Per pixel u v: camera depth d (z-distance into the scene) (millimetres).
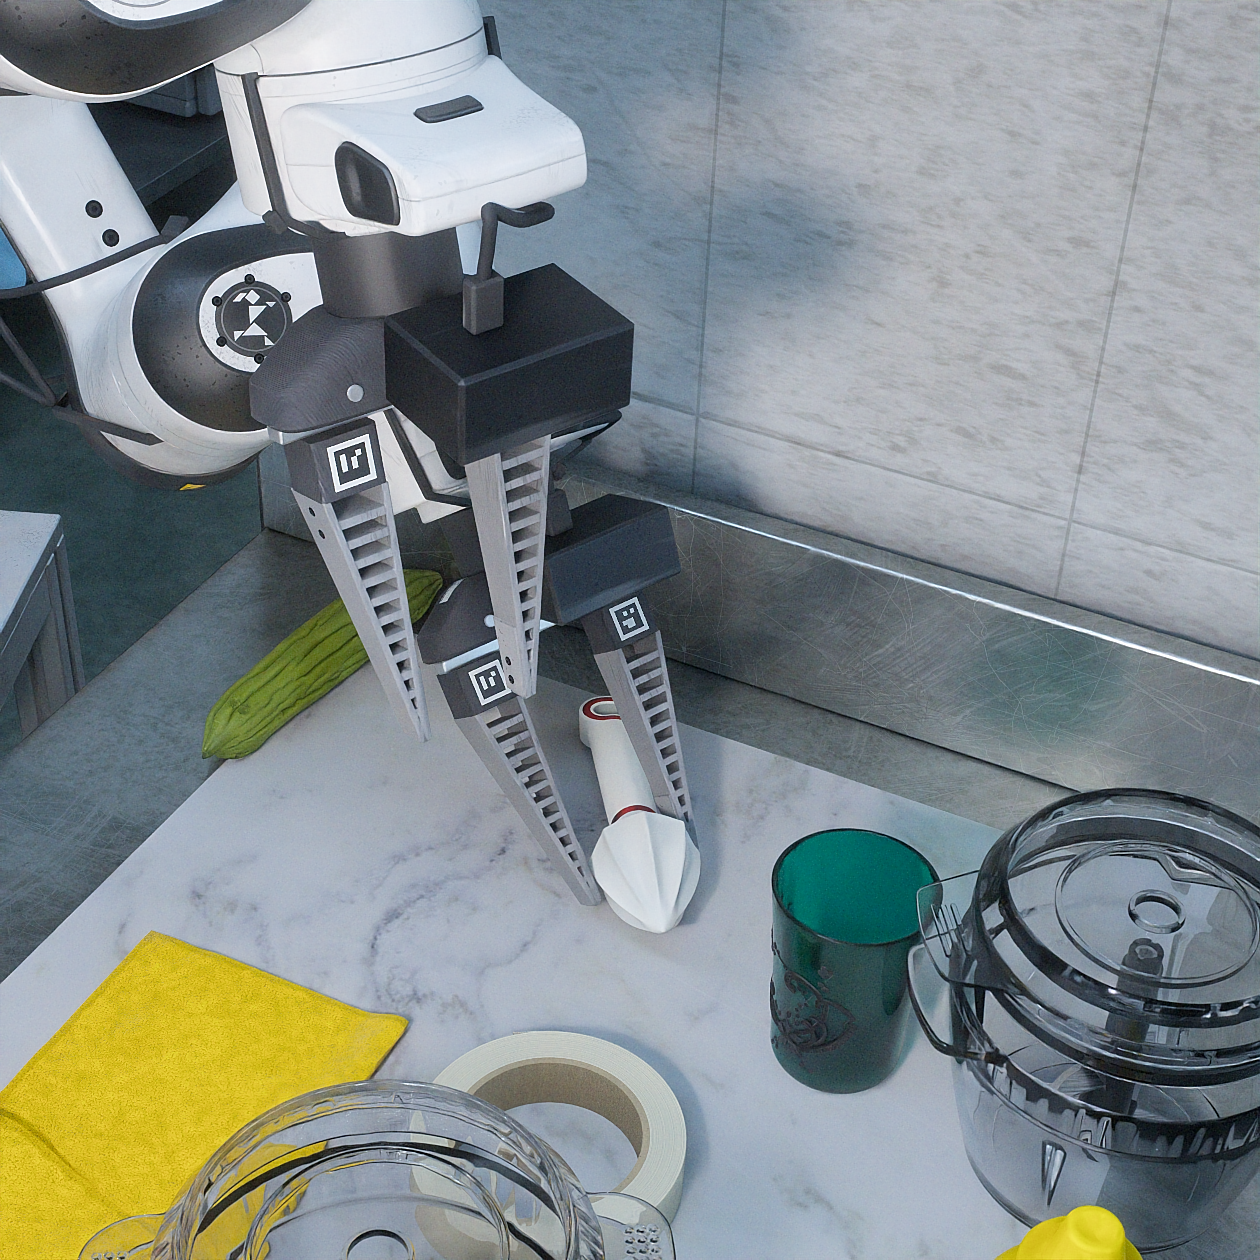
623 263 1093
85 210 1009
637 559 933
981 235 996
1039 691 1085
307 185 677
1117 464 1028
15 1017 960
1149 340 987
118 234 1017
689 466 1143
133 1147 900
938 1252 877
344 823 1070
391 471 973
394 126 656
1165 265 964
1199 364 982
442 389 662
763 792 1100
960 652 1094
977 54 950
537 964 998
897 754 1129
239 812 1074
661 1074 947
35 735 1116
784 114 1008
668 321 1100
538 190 658
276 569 1241
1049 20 928
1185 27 904
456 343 668
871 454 1088
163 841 1055
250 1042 948
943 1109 937
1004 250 995
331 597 1222
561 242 1103
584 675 1173
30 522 1513
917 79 969
